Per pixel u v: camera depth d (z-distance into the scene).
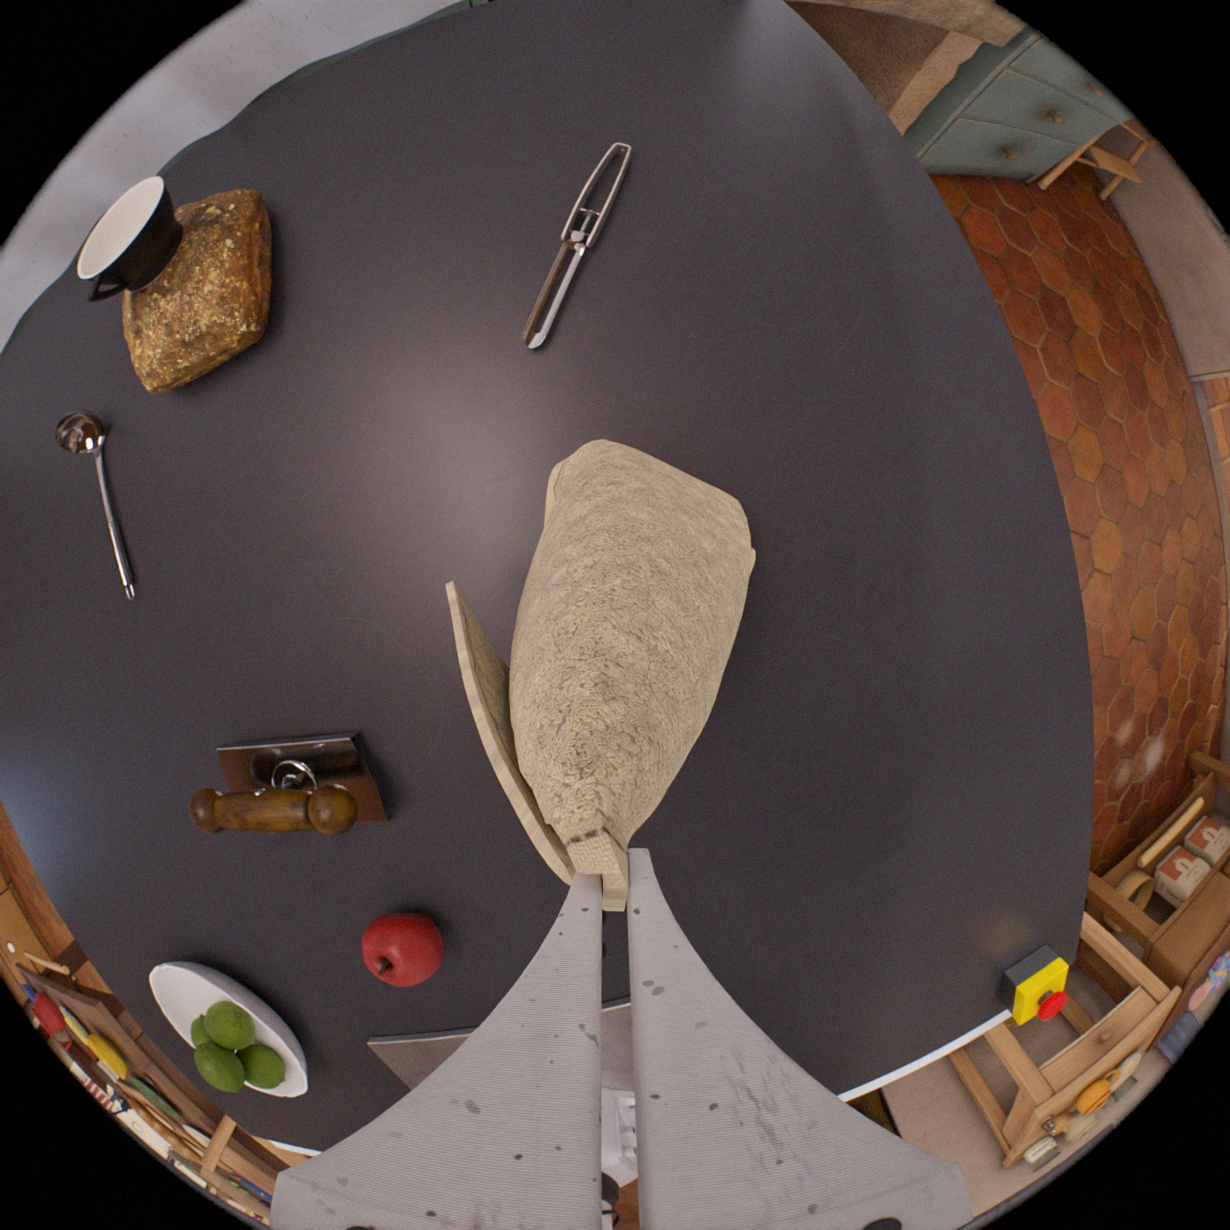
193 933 0.425
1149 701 1.266
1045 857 0.428
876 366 0.364
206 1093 0.484
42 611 0.373
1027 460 0.374
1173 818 1.143
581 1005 0.058
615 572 0.187
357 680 0.388
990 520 0.380
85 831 0.408
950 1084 1.134
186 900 0.418
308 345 0.353
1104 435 1.149
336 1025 0.440
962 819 0.416
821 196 0.343
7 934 1.012
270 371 0.354
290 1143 0.497
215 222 0.270
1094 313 1.096
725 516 0.313
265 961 0.428
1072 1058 0.668
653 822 0.407
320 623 0.382
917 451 0.373
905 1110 1.124
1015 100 0.583
